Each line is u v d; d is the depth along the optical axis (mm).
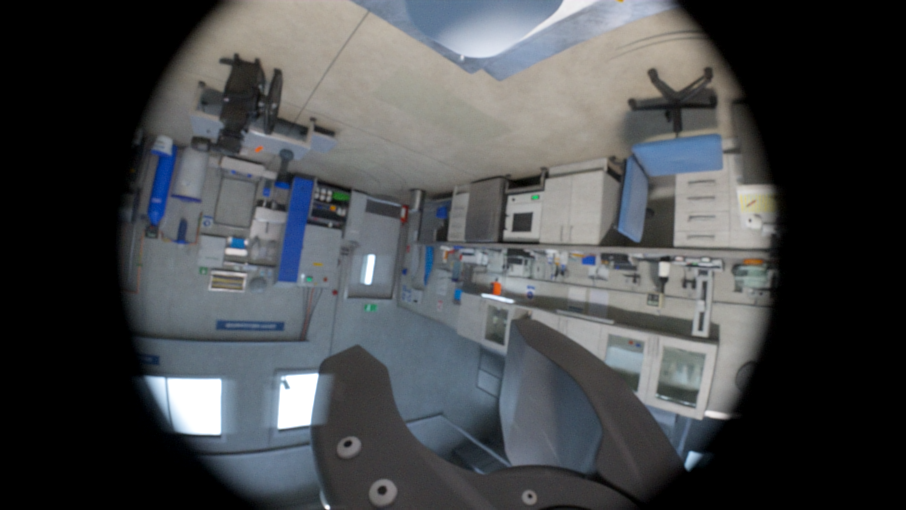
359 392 85
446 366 7283
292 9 1298
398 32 1444
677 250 1994
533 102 1947
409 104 2187
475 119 2295
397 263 6384
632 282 2766
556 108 1974
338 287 5544
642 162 1589
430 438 6997
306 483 5063
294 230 4528
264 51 1645
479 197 3758
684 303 2440
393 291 6335
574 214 2744
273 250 4744
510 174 3493
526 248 3076
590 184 2658
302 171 4528
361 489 55
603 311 3021
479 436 8124
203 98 2271
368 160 3635
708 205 1891
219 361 4263
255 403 4586
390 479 58
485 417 8259
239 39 1517
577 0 304
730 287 2163
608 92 1691
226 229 4351
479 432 8118
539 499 54
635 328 2620
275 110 2087
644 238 2809
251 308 4595
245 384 4501
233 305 4421
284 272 4442
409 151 3165
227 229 4360
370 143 3066
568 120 2105
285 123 2744
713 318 2232
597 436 72
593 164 2725
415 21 104
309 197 4663
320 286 5112
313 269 5033
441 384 7191
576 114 2006
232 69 1691
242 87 1715
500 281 4199
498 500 54
